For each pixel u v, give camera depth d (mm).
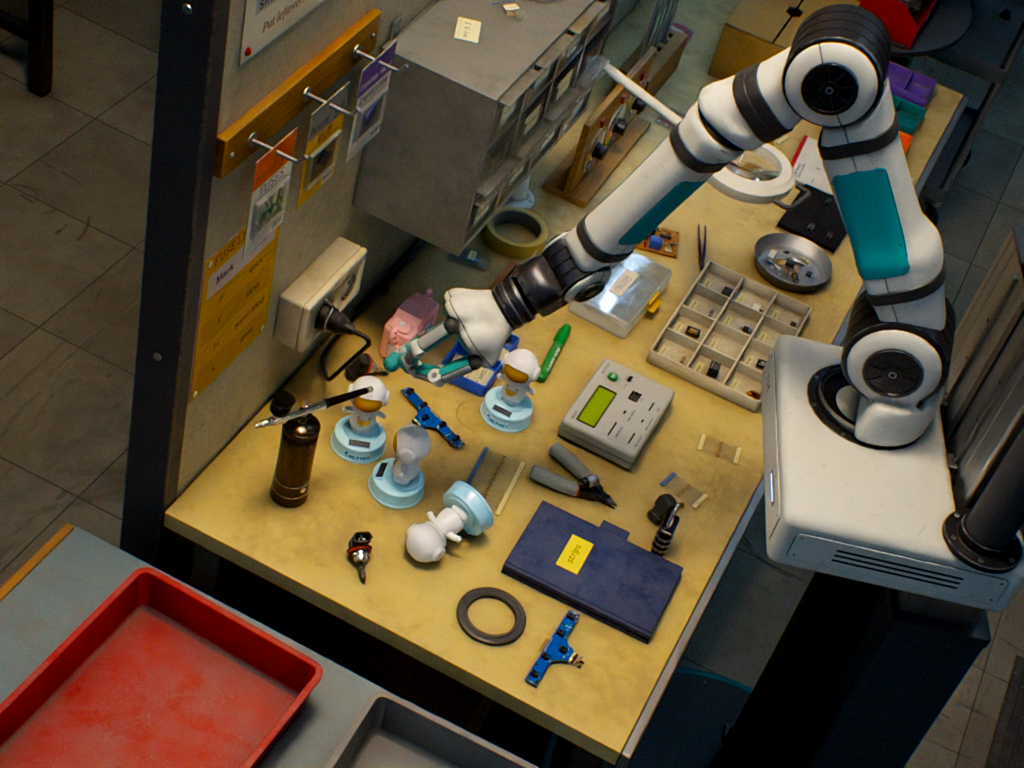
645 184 1836
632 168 2802
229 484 2096
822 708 2218
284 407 1955
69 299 3440
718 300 2575
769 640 3185
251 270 1946
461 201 2093
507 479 2209
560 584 2074
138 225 3656
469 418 2278
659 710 2671
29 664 1894
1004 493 1771
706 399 2415
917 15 3453
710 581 2157
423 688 2431
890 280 1805
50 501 3049
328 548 2056
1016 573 1838
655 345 2450
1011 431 1811
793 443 1903
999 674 3254
